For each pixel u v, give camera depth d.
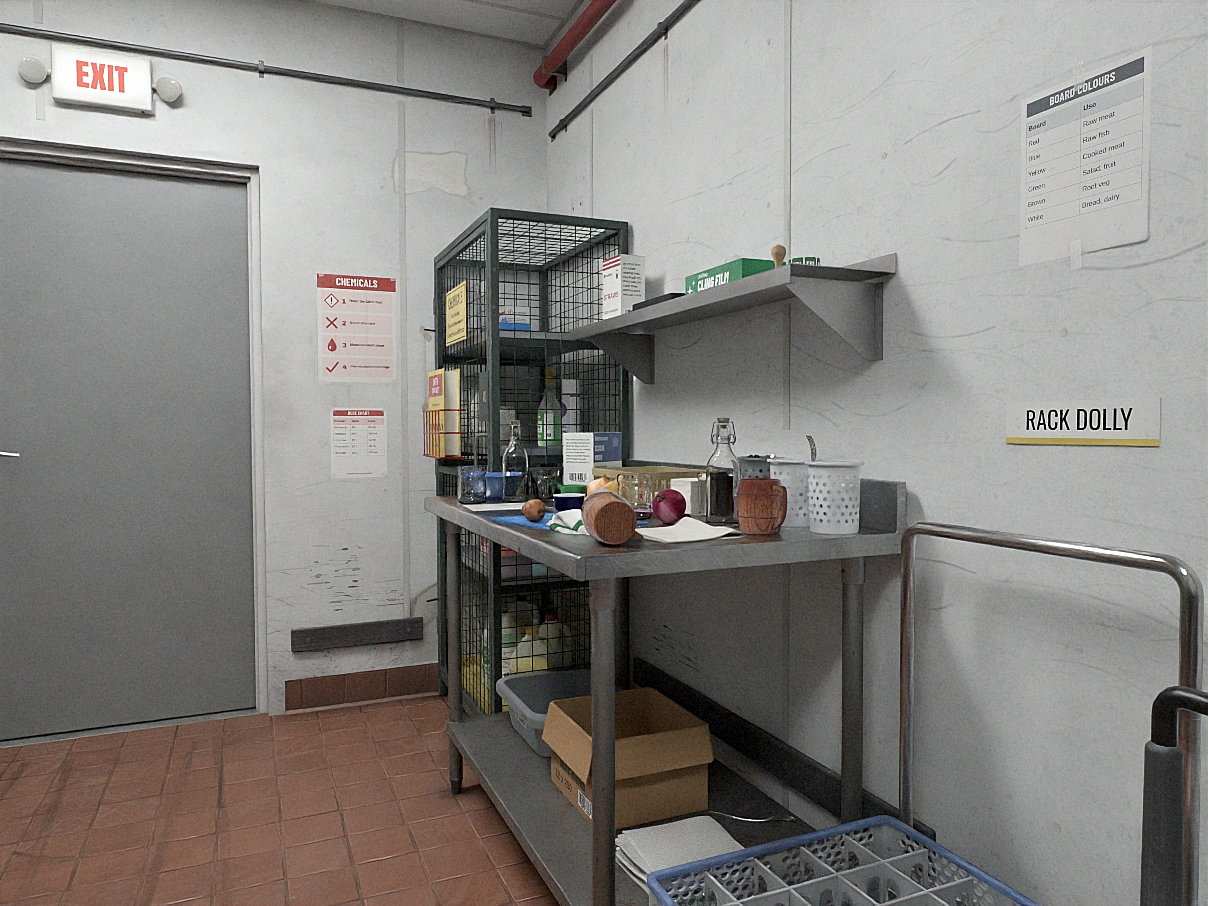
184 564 3.110
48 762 2.720
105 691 3.016
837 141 1.807
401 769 2.649
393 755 2.764
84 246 2.953
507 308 3.222
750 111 2.113
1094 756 1.279
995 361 1.435
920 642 1.607
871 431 1.723
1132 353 1.213
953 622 1.530
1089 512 1.280
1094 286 1.266
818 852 1.417
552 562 1.437
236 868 2.059
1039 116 1.346
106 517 3.003
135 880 2.006
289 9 3.106
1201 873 1.137
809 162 1.897
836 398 1.824
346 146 3.201
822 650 1.882
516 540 1.628
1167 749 0.788
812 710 1.919
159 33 2.935
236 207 3.149
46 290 2.910
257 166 3.088
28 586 2.912
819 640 1.892
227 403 3.154
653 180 2.618
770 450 2.057
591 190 3.077
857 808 1.638
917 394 1.603
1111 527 1.247
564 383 2.825
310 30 3.137
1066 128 1.303
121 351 3.008
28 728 2.924
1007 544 1.273
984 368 1.457
